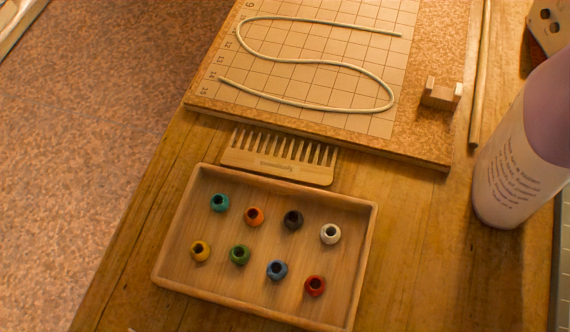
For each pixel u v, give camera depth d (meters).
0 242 1.225
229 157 0.464
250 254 0.411
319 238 0.415
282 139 0.478
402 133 0.456
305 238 0.416
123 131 1.396
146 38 1.597
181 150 0.477
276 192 0.440
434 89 0.460
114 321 0.391
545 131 0.291
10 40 1.612
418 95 0.479
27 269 1.182
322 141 0.472
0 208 1.281
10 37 1.608
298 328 0.382
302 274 0.399
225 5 1.661
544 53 0.521
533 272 0.393
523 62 0.517
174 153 0.476
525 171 0.324
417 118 0.464
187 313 0.392
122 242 0.428
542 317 0.373
